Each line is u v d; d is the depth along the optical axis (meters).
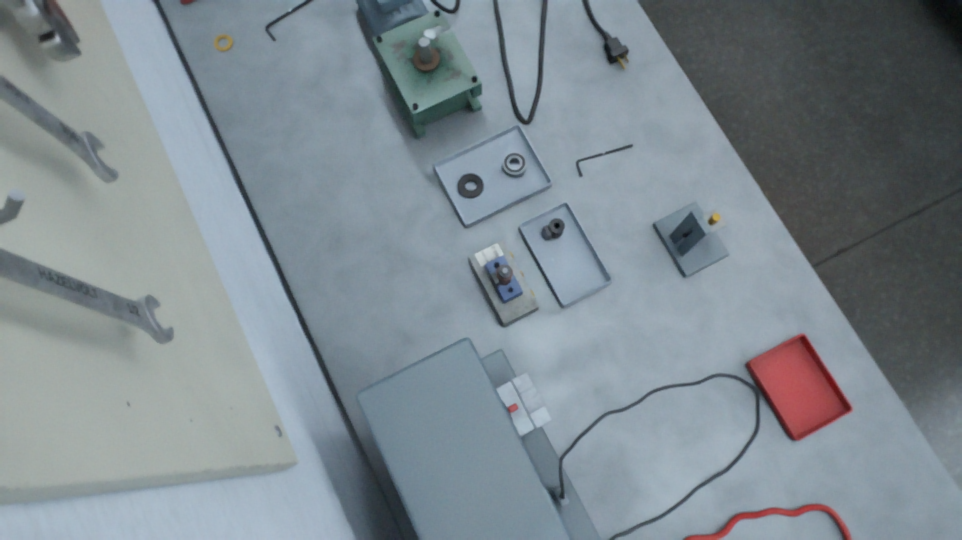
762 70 2.177
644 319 1.058
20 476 0.248
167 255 0.534
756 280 1.074
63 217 0.386
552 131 1.139
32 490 0.256
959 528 0.982
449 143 1.133
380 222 1.097
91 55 0.600
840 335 1.052
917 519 0.984
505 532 0.697
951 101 2.150
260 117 1.144
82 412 0.307
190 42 1.180
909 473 1.001
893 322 1.970
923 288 1.996
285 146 1.131
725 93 2.156
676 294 1.068
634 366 1.039
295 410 0.769
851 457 1.006
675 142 1.134
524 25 1.190
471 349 0.745
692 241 1.008
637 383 1.032
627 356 1.043
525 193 1.107
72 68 0.531
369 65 1.170
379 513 0.960
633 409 1.023
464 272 1.076
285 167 1.121
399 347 1.046
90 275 0.383
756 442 1.011
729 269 1.079
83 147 0.395
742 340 1.050
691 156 1.128
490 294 1.036
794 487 0.995
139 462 0.336
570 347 1.046
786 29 2.215
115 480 0.310
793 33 2.212
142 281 0.456
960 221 2.049
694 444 1.010
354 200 1.107
